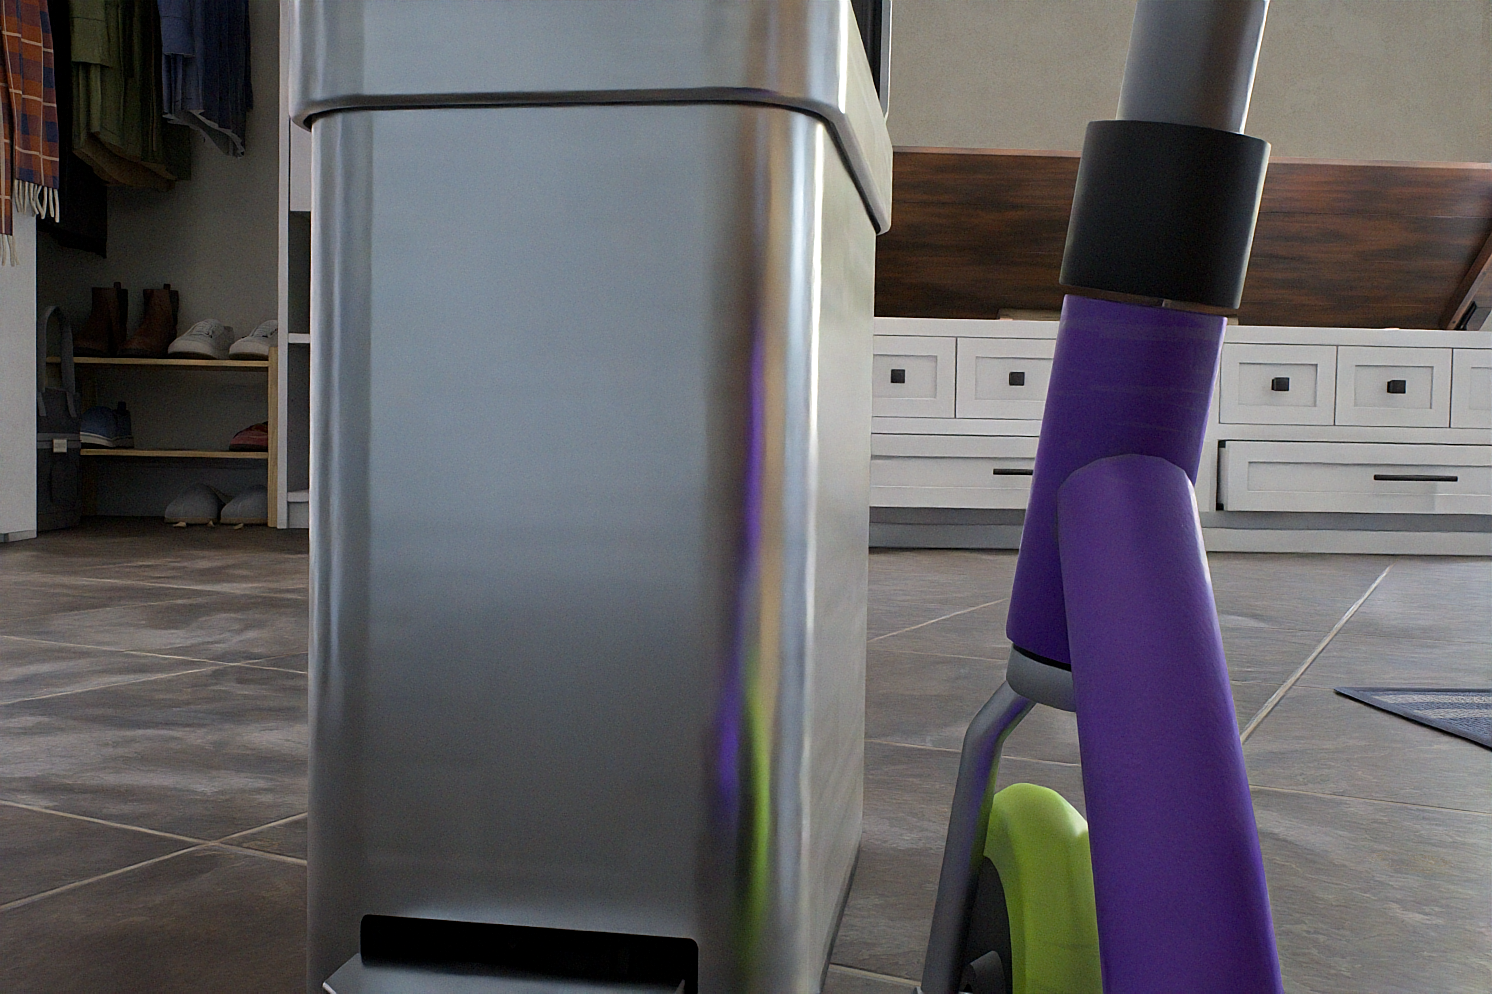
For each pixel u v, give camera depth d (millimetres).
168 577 2011
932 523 2825
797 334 466
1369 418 2864
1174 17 326
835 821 585
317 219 485
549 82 452
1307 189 2989
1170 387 333
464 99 458
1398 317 3283
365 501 476
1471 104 3374
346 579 479
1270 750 1006
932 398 2821
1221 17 323
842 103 472
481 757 472
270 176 3349
